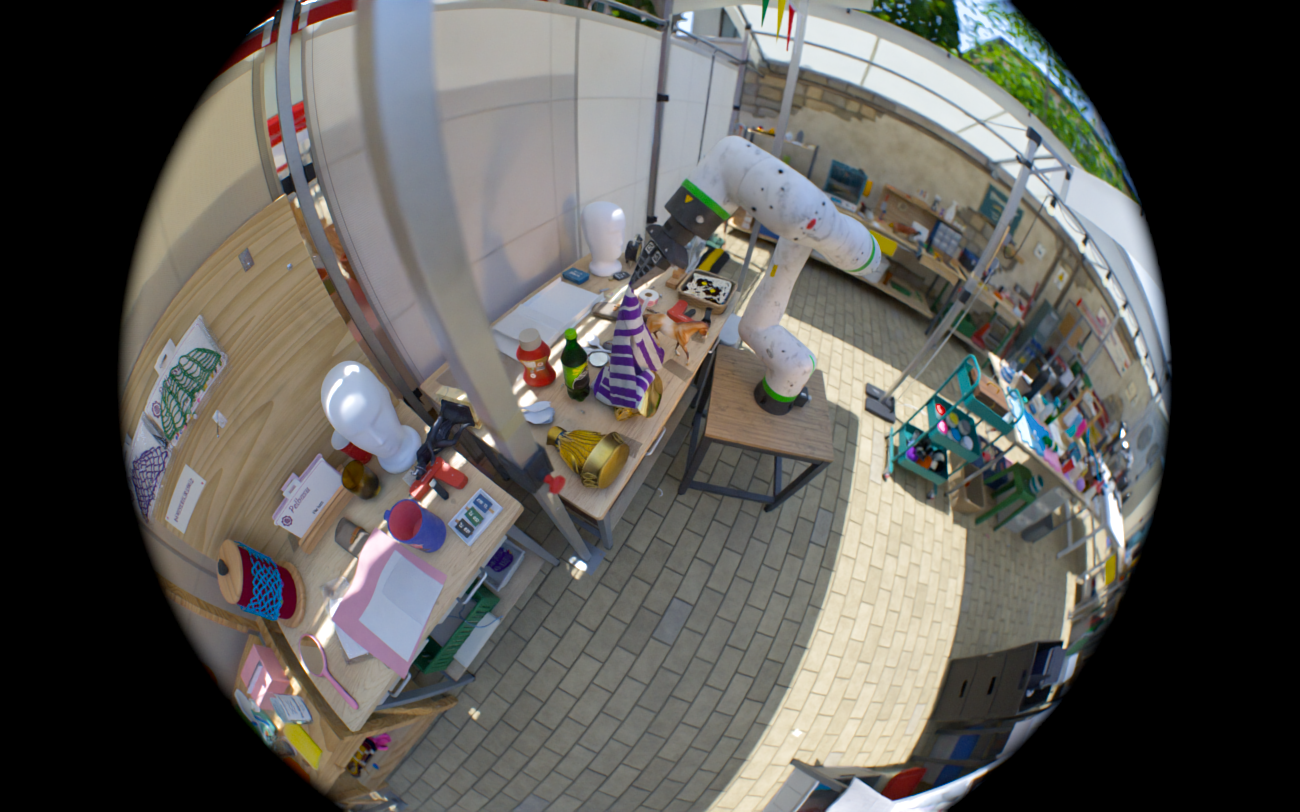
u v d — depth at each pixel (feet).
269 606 0.701
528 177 2.998
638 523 4.389
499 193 2.779
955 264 6.783
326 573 1.331
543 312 3.448
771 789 1.497
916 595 3.386
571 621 3.402
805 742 2.045
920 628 2.955
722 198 1.502
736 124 6.960
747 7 3.776
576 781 1.717
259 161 0.583
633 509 4.525
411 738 1.366
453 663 2.354
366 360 1.960
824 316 8.123
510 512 1.971
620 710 2.600
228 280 0.651
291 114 0.589
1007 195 4.679
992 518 4.072
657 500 4.641
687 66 4.097
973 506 3.929
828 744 1.922
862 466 5.121
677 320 3.460
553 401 2.719
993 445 4.818
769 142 8.987
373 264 1.926
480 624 2.699
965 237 6.894
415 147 0.399
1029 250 5.059
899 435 5.019
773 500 4.255
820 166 8.681
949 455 5.259
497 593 3.073
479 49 1.515
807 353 2.943
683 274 4.040
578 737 2.259
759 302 3.084
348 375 1.476
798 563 4.012
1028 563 2.974
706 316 3.271
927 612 3.120
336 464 1.882
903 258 9.016
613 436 2.211
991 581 3.094
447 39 1.216
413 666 2.469
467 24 1.228
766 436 3.266
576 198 3.897
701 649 3.226
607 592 3.705
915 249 6.867
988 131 3.178
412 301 2.467
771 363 3.157
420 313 2.610
